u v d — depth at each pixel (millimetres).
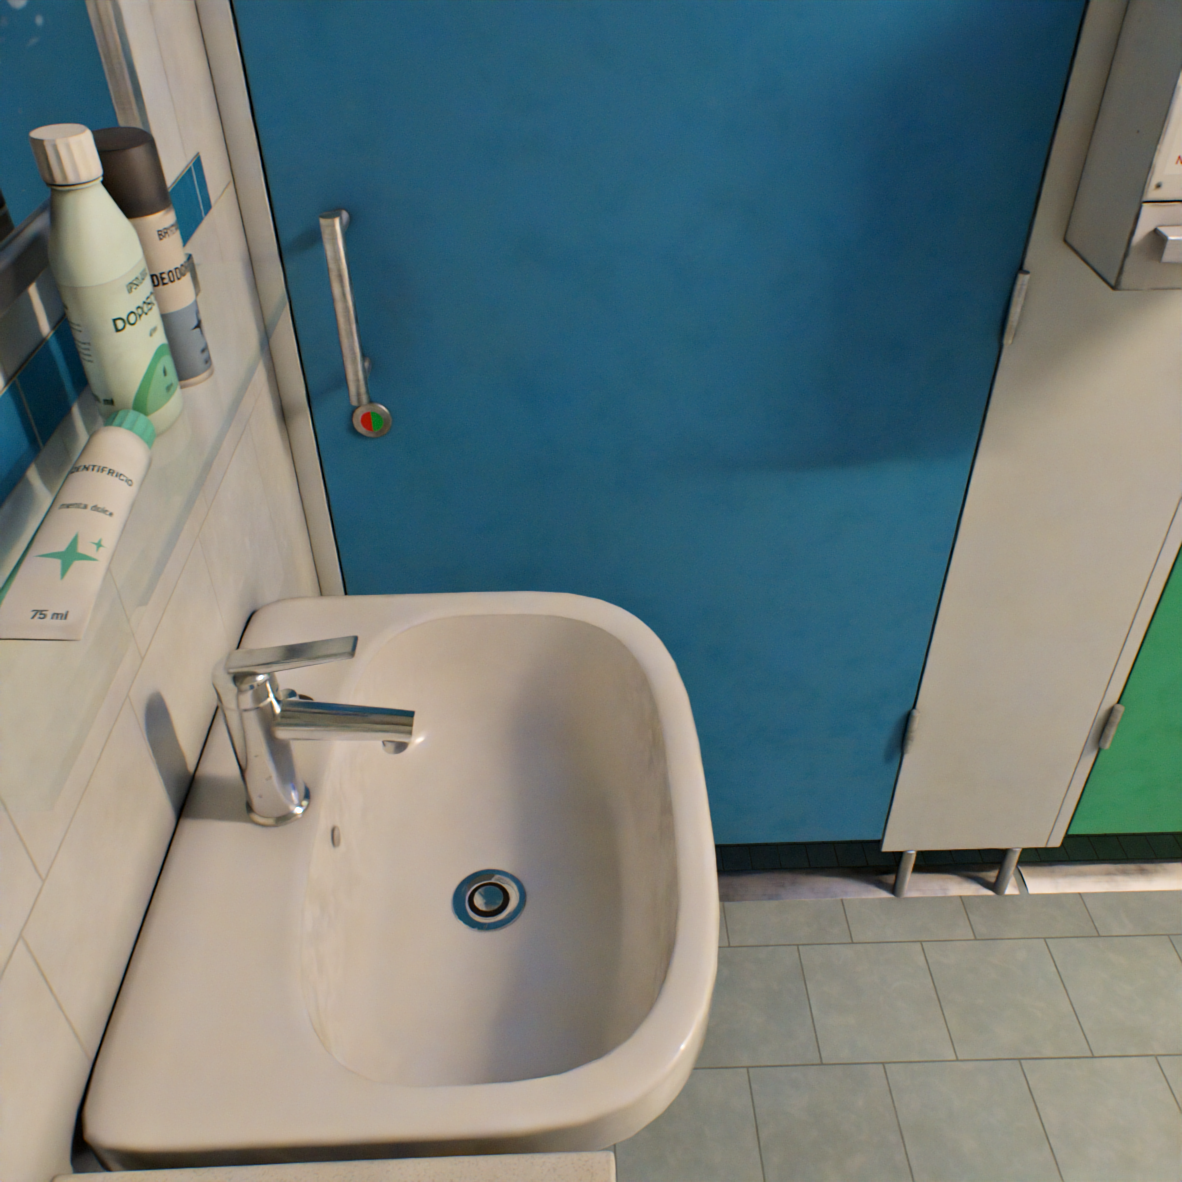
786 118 1059
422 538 1351
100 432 596
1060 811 1714
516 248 1129
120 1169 694
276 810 864
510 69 1024
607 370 1218
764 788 1659
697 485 1316
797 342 1205
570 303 1168
